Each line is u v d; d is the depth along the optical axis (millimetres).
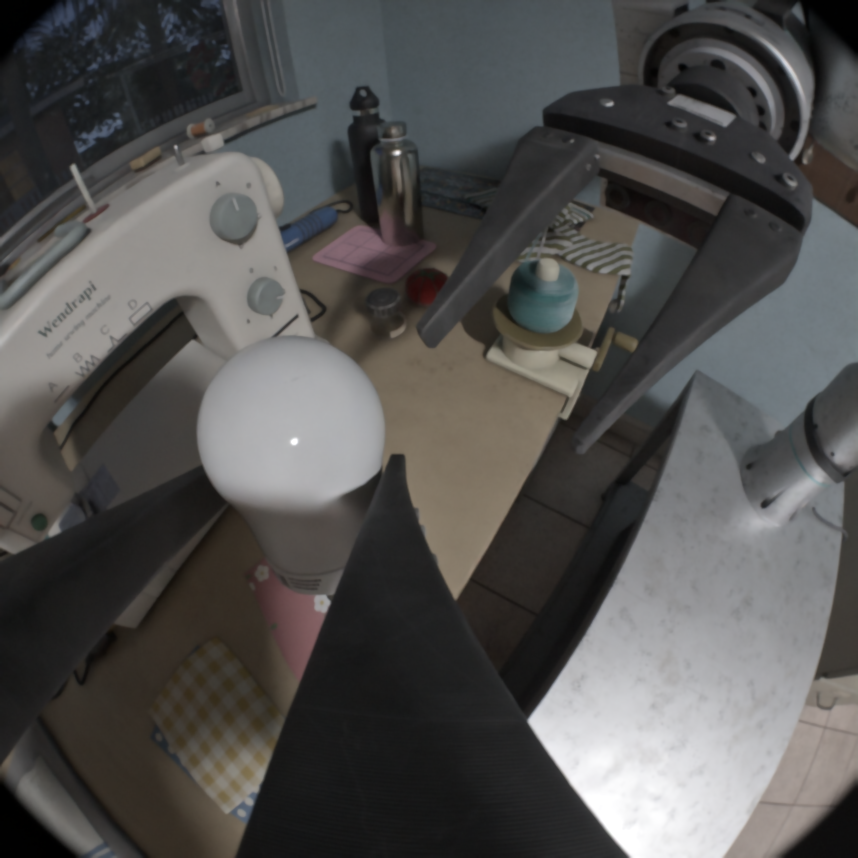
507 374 433
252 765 211
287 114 573
